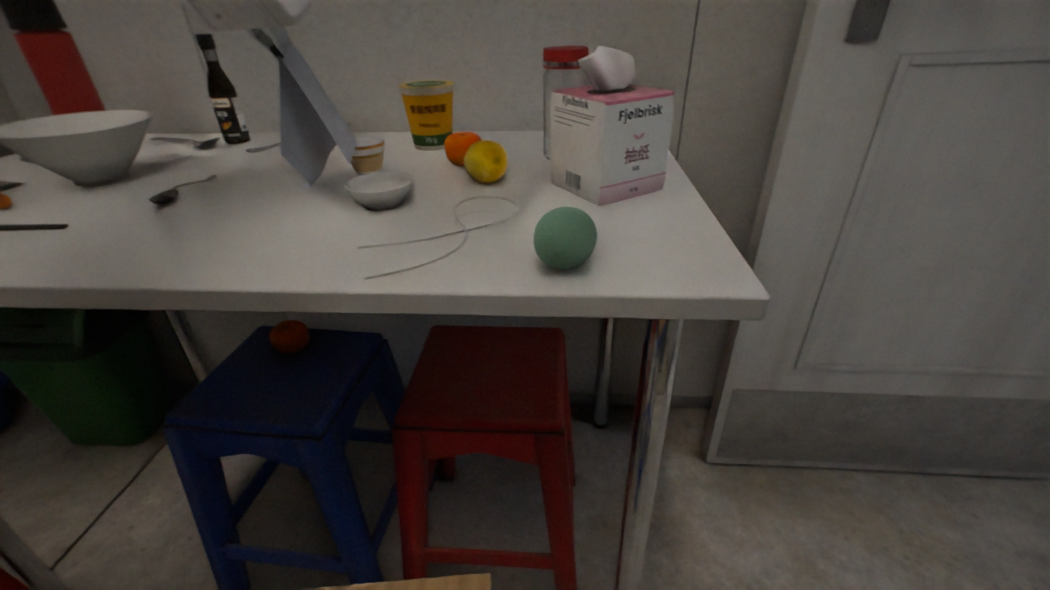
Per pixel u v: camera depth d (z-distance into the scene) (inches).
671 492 44.22
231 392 30.71
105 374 45.94
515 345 34.01
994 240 33.49
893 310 36.76
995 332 37.07
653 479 25.04
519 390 30.08
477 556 33.18
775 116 37.69
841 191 32.54
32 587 35.57
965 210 32.60
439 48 37.00
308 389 30.72
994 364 38.52
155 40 38.28
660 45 35.80
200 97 40.24
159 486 46.46
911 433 42.67
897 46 28.15
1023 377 38.93
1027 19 27.12
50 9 33.28
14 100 41.58
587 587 37.35
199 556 40.44
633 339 49.31
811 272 35.67
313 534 41.74
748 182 40.40
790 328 38.23
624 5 34.70
